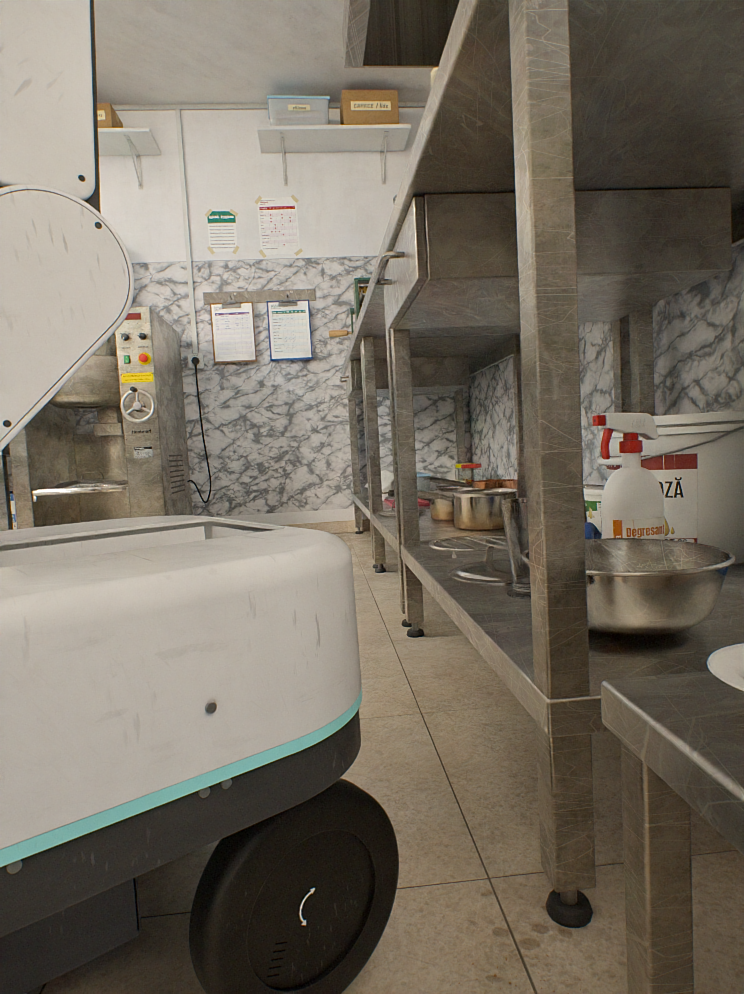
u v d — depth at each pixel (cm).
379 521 205.9
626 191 104.2
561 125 53.8
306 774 48.0
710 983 52.0
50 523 292.3
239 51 289.5
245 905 46.2
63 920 49.9
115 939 52.4
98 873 38.8
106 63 292.8
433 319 135.0
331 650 49.8
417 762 91.2
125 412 272.8
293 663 46.7
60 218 51.2
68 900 37.8
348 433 349.2
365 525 352.9
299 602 47.1
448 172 94.1
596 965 54.4
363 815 52.7
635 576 66.7
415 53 229.7
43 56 53.8
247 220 337.4
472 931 59.0
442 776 87.0
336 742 50.7
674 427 107.1
